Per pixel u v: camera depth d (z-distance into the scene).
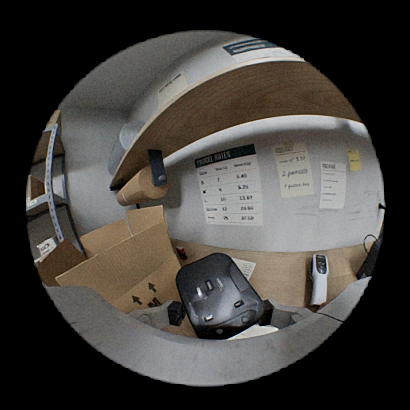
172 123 0.227
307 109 0.114
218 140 0.399
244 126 0.321
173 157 0.559
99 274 0.091
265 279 0.277
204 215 0.569
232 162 0.402
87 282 0.066
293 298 0.158
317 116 0.133
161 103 0.464
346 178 0.141
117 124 0.658
